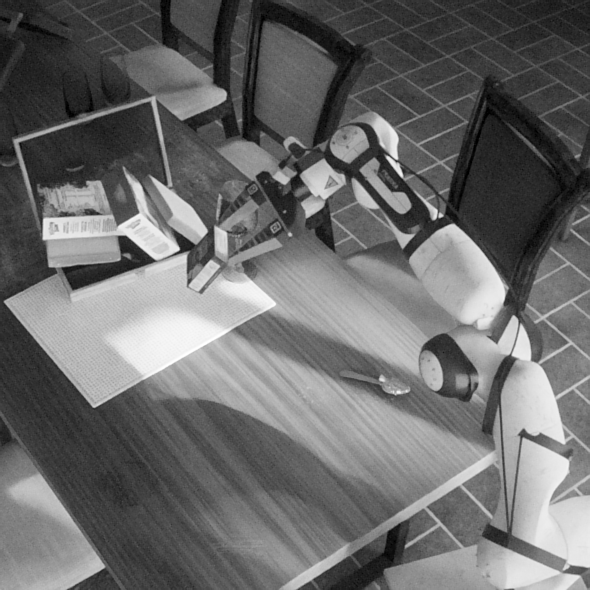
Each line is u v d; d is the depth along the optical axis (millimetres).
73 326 2250
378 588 2690
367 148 1637
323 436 2035
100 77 2805
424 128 3769
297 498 1958
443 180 3588
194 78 3243
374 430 2034
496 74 3955
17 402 2143
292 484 1976
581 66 3968
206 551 1907
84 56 2877
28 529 2302
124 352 2195
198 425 2073
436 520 2793
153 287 2300
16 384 2172
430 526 2784
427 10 4262
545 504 1545
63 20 4405
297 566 1875
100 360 2188
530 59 4009
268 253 2340
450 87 3915
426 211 1583
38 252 2399
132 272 2298
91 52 2886
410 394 2079
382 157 1634
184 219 2217
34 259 2386
